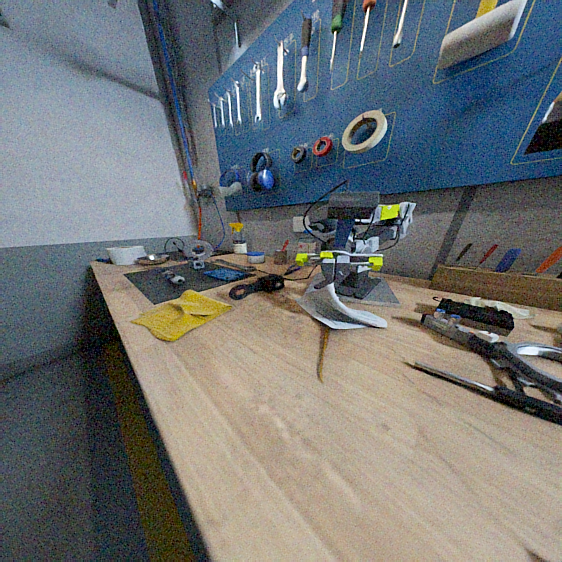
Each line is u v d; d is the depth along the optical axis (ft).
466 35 1.078
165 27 2.994
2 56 2.455
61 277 3.461
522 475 0.440
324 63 1.747
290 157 2.196
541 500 0.401
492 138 1.271
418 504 0.399
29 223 3.015
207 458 0.487
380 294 1.437
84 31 2.845
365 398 0.640
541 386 0.652
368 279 1.737
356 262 1.199
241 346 0.926
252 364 0.807
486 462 0.465
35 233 3.090
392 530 0.367
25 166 2.829
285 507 0.400
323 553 0.343
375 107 1.619
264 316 1.218
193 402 0.641
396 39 1.287
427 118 1.438
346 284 1.555
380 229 1.586
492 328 0.977
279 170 2.515
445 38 1.135
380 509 0.394
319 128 1.985
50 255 3.281
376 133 1.560
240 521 0.382
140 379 0.743
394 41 1.299
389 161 1.690
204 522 0.382
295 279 1.900
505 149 1.252
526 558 0.333
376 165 1.767
